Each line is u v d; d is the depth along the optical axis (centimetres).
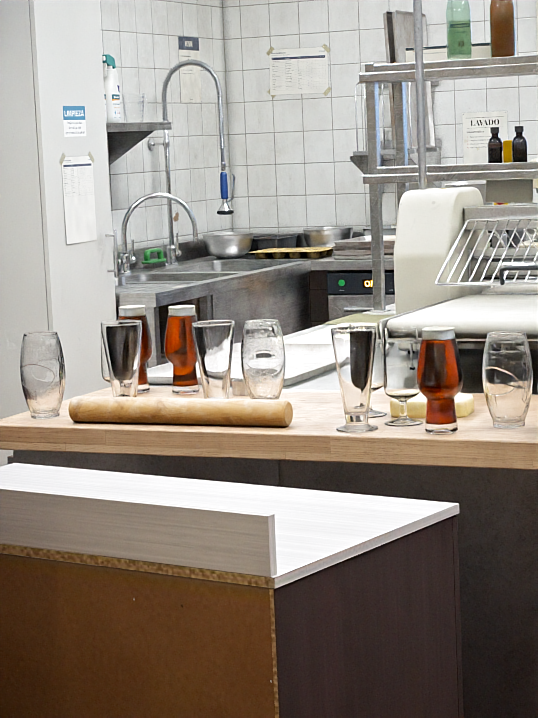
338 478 318.5
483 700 312.5
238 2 838.3
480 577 309.7
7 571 253.6
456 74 511.2
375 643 248.4
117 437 333.8
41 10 591.8
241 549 229.1
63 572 247.4
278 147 839.5
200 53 821.3
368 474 316.0
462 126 801.0
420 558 258.1
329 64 823.6
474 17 792.2
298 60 829.4
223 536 230.5
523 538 305.6
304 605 233.0
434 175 517.8
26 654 253.5
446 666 265.7
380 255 528.5
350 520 258.4
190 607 235.2
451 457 306.7
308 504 271.0
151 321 637.1
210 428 328.6
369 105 523.7
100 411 338.5
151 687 240.8
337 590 239.6
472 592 310.7
